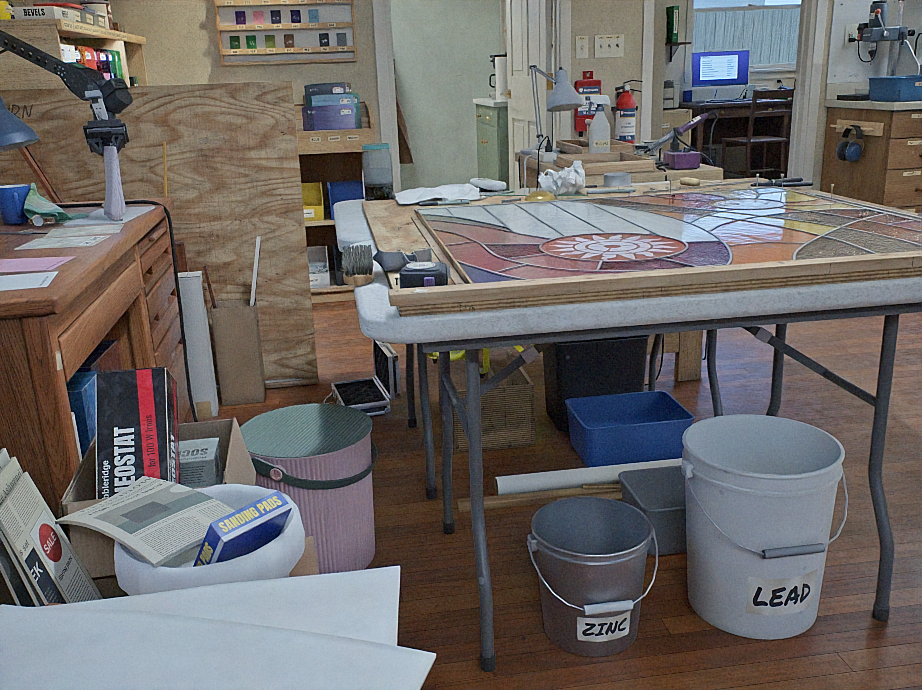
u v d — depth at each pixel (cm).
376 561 210.3
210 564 116.8
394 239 195.7
